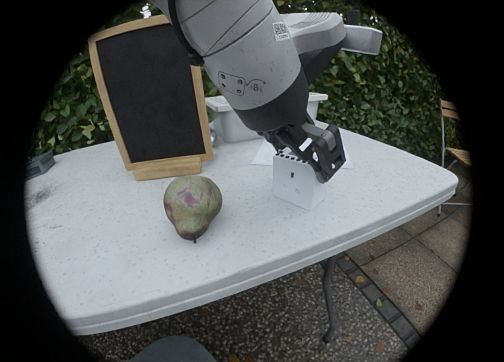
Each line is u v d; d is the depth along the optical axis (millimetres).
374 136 1363
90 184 411
